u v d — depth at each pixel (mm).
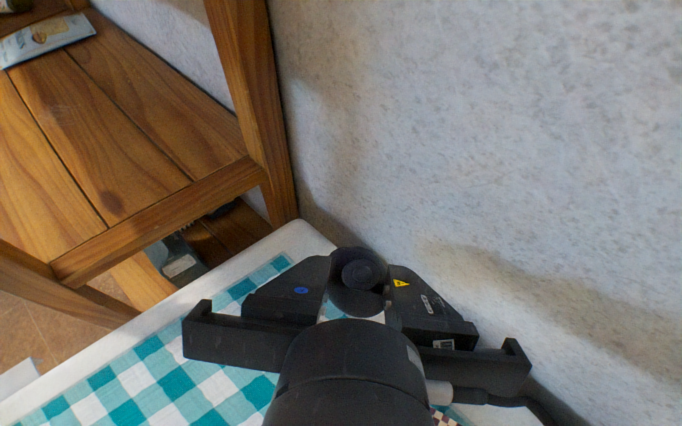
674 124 125
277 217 534
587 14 122
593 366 265
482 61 171
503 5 144
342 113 293
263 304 167
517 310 297
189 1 352
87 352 344
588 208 182
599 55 130
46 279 315
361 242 458
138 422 307
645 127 134
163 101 484
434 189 271
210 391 326
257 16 259
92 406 313
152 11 448
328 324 148
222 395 324
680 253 155
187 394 323
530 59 152
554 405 362
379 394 108
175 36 448
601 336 237
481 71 175
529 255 241
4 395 327
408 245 366
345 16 216
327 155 363
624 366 237
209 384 329
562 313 254
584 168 169
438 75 197
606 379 263
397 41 201
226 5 237
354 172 346
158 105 479
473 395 142
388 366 124
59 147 436
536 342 307
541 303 266
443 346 164
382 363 124
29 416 303
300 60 285
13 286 293
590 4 119
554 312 261
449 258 324
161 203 388
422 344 164
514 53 156
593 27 124
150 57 546
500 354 166
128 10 519
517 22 145
